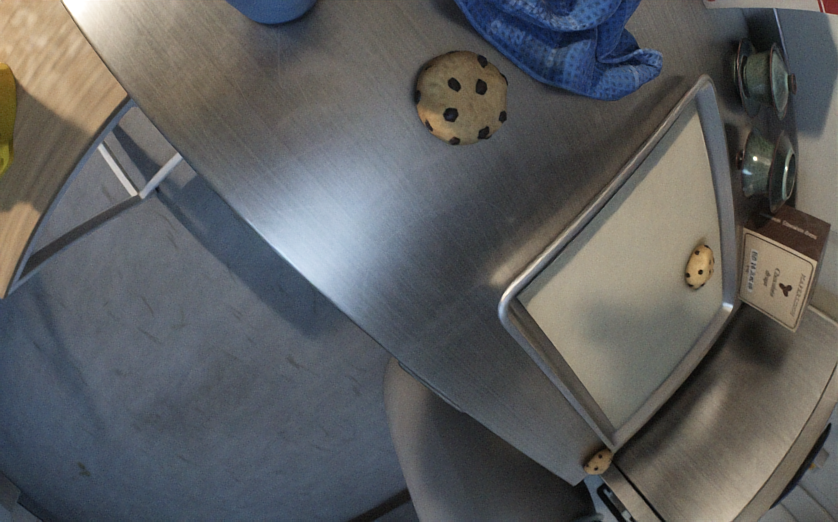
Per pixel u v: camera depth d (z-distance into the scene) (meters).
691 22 0.217
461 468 0.774
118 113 0.268
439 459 0.832
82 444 1.078
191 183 0.922
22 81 0.178
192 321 1.077
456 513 0.686
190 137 0.158
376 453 1.591
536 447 0.371
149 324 1.026
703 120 0.261
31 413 0.912
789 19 0.179
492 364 0.284
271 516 1.619
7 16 0.119
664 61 0.225
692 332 0.402
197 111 0.154
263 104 0.165
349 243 0.209
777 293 0.339
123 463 1.195
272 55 0.156
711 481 0.343
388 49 0.173
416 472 0.871
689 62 0.233
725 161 0.272
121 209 0.658
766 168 0.254
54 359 0.909
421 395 1.047
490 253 0.241
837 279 0.303
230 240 1.026
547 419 0.351
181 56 0.139
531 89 0.204
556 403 0.343
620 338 0.329
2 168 0.195
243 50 0.150
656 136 0.223
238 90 0.158
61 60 0.198
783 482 0.230
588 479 1.712
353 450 1.538
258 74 0.158
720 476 0.336
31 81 0.186
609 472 0.495
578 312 0.288
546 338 0.290
